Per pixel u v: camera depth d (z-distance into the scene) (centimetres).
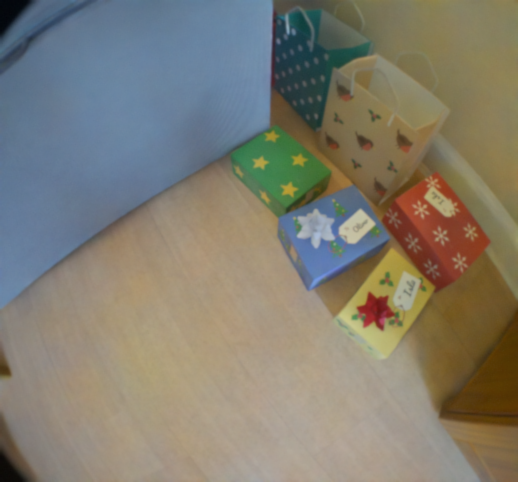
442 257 55.4
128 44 32.1
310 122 75.9
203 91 48.4
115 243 64.0
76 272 61.0
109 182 51.3
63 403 49.4
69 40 25.3
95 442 47.0
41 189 40.5
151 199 68.3
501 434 27.6
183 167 61.8
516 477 26.5
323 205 59.7
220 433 50.6
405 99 57.3
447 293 62.0
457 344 57.7
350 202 60.2
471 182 61.5
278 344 57.6
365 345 54.7
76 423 48.1
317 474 47.7
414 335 58.6
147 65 37.2
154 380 53.7
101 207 54.7
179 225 66.0
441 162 67.1
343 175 72.1
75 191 46.8
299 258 56.9
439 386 54.3
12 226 40.3
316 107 69.6
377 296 55.4
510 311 60.4
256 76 52.4
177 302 59.8
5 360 50.8
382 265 57.7
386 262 57.9
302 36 57.4
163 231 65.4
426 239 56.7
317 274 54.6
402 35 54.6
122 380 53.1
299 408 53.0
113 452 46.7
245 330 58.4
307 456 49.3
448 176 67.5
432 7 42.7
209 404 52.7
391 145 53.2
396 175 60.9
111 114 40.2
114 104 39.1
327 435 51.0
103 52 30.6
